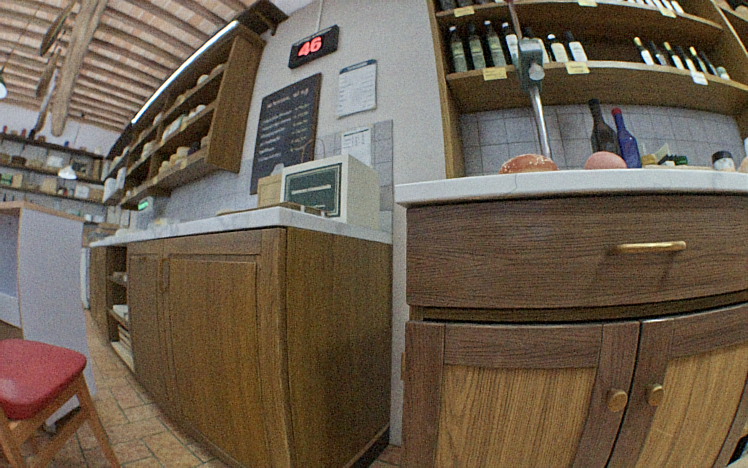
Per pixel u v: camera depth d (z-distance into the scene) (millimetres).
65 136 2753
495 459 322
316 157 1308
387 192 1121
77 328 791
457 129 890
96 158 3392
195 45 2293
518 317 353
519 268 340
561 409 292
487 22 776
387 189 1123
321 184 886
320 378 661
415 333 398
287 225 594
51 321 610
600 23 626
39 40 909
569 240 311
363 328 868
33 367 280
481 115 963
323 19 1435
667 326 226
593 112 507
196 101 1790
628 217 272
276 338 553
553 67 636
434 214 401
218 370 654
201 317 701
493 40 753
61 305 696
